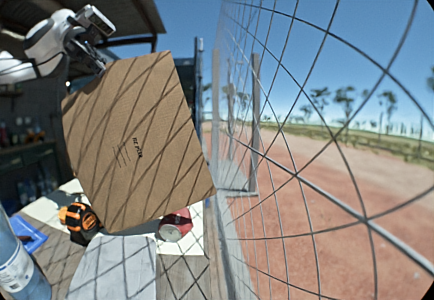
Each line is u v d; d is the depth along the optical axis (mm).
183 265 225
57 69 248
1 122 513
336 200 99
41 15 509
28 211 221
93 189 239
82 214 221
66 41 177
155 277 142
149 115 258
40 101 1149
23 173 887
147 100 254
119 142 244
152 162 269
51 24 147
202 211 419
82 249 201
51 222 232
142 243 201
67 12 172
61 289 91
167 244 275
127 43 1544
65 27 165
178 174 288
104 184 244
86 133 224
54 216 260
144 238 214
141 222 274
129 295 104
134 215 268
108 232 255
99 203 245
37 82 1026
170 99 269
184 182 294
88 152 229
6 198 551
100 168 239
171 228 278
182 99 277
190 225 334
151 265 160
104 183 244
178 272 207
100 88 223
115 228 259
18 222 158
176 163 285
